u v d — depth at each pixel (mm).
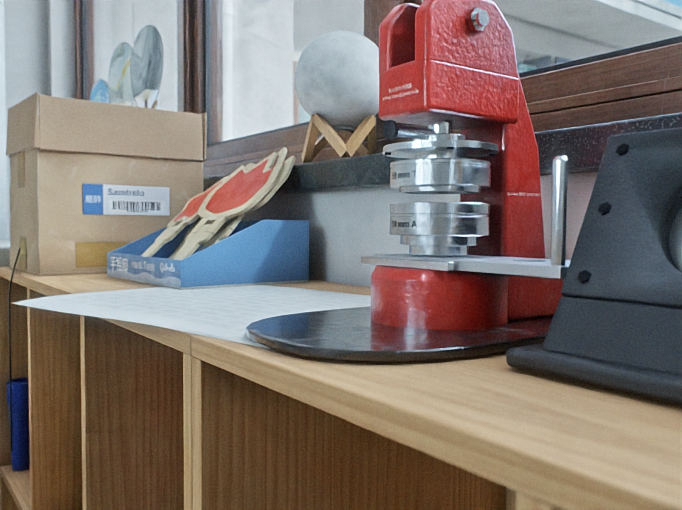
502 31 509
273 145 1277
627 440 255
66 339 1027
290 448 528
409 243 500
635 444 250
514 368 382
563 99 728
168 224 1076
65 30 2406
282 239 916
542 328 475
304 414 535
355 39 893
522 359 367
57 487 1028
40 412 1009
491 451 254
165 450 803
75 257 1060
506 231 526
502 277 488
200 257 838
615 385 321
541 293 530
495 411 293
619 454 239
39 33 2400
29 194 1060
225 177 1107
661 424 276
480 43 495
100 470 757
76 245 1060
